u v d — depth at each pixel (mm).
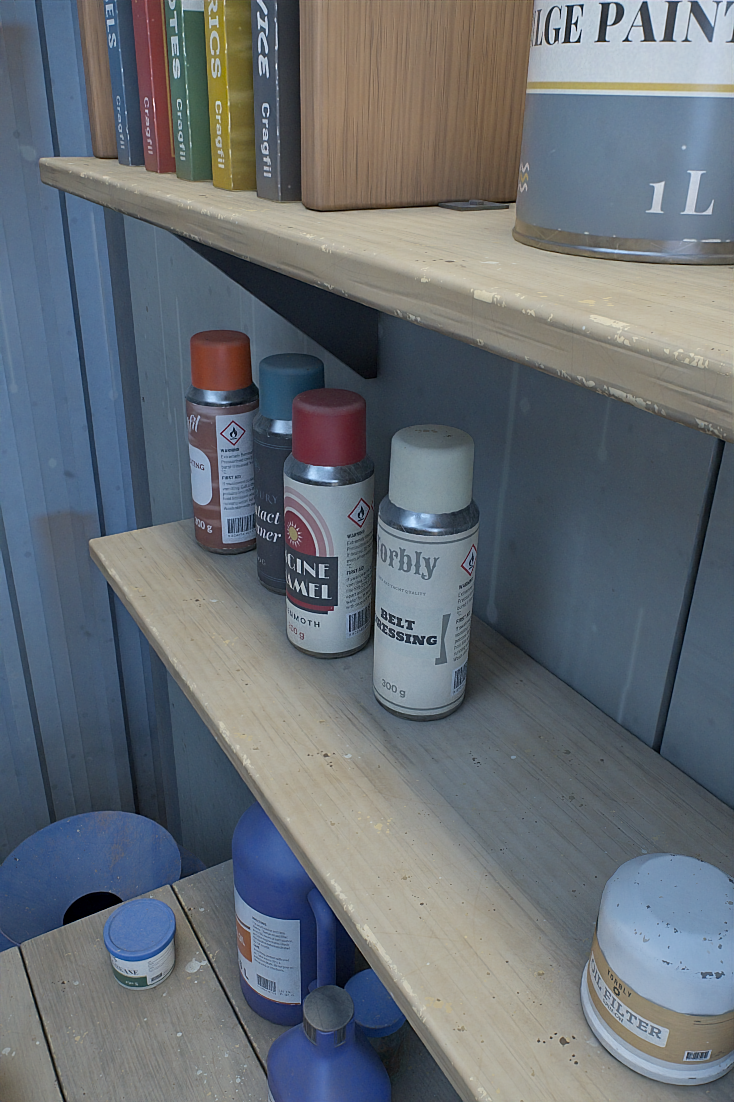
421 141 446
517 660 703
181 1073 898
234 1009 964
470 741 614
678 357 217
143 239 1316
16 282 1578
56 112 1505
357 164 433
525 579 701
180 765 1815
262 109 459
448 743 612
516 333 266
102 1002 966
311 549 655
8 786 1977
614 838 536
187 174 564
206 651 706
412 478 558
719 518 529
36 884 1402
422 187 456
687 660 574
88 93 702
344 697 656
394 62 423
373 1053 736
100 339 1691
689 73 292
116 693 1989
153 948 955
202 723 1604
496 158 471
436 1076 899
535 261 319
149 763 2150
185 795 1833
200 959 1016
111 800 2131
